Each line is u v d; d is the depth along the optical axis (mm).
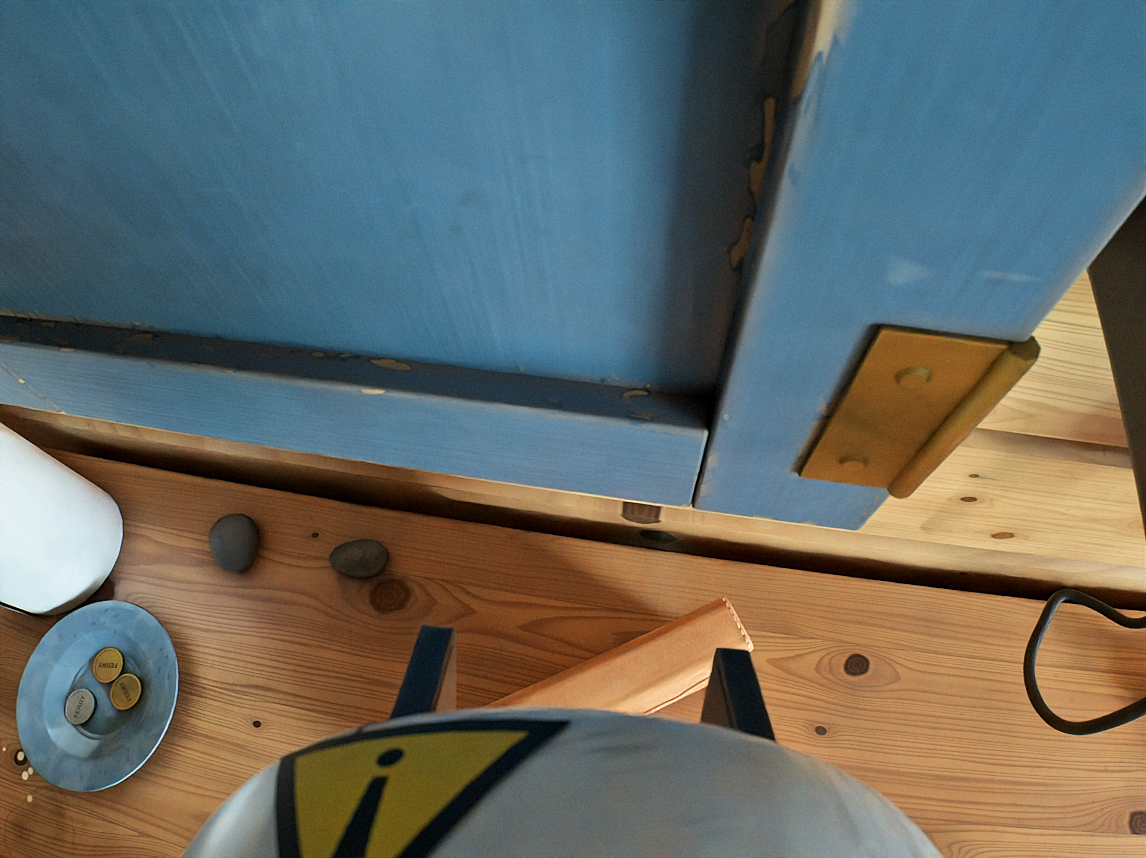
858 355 98
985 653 392
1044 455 291
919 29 56
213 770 382
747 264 93
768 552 456
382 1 70
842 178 72
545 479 162
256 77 82
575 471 154
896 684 388
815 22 57
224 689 405
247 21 74
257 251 115
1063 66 55
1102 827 340
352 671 408
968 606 406
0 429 364
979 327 88
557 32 71
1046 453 290
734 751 53
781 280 88
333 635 419
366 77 80
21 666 415
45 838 363
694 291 105
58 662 403
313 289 122
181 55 80
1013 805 351
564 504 442
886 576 461
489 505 468
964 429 105
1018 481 314
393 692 401
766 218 79
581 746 50
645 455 141
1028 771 359
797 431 121
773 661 399
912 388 101
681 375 126
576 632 414
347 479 474
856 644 400
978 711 377
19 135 96
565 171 88
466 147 87
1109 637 390
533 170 89
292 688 404
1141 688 374
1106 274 154
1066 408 254
